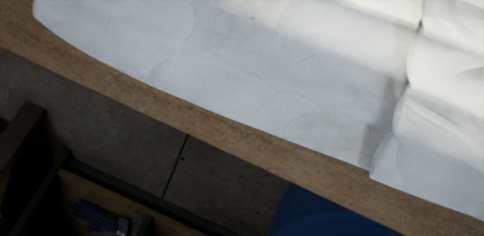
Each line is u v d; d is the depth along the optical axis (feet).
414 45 1.330
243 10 1.426
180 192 6.178
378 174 1.557
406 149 1.495
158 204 6.249
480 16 1.247
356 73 1.453
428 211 1.698
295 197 4.728
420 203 1.689
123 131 5.875
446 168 1.498
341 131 1.559
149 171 6.111
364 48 1.402
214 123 1.703
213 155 5.768
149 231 6.213
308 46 1.451
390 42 1.377
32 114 5.875
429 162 1.498
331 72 1.463
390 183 1.567
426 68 1.346
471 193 1.517
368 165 1.600
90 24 1.556
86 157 6.219
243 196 5.989
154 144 5.874
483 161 1.455
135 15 1.499
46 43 1.684
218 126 1.706
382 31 1.369
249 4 1.408
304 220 4.444
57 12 1.558
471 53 1.311
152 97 1.704
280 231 4.566
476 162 1.464
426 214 1.706
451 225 1.707
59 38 1.663
